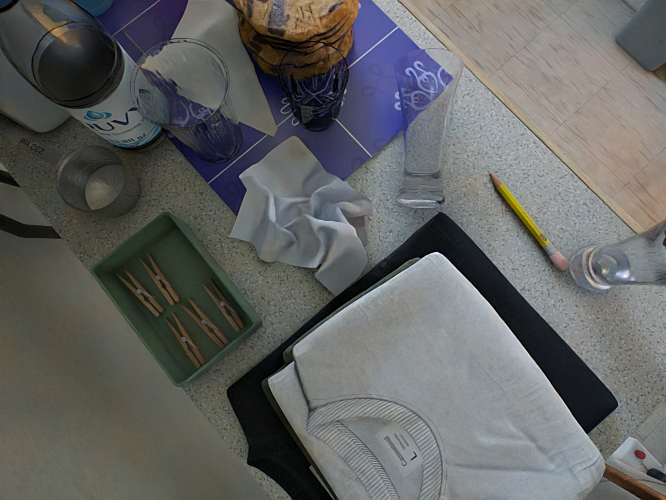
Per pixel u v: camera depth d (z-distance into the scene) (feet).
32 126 1.716
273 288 1.692
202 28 1.795
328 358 1.411
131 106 1.452
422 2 5.177
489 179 1.761
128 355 2.044
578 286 1.691
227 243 1.721
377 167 1.770
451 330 1.431
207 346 1.645
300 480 1.567
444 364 1.422
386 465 1.404
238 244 1.720
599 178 4.825
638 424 1.609
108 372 1.785
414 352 1.430
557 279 1.696
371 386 1.420
